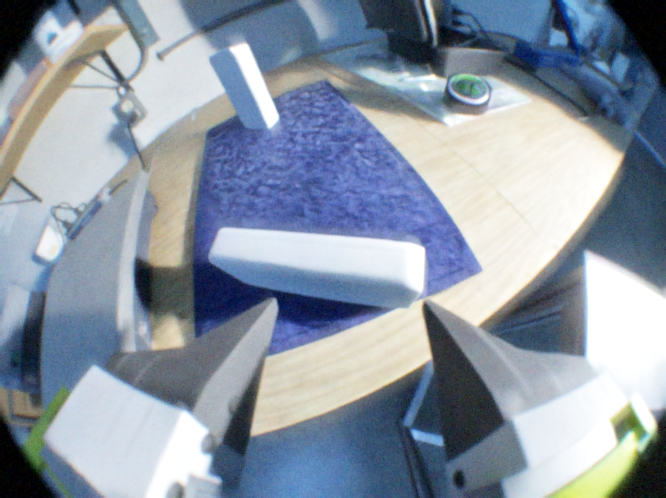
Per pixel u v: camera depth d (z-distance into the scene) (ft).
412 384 2.804
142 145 1.722
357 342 0.555
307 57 1.730
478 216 0.639
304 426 2.788
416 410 2.278
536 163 0.681
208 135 1.265
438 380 0.204
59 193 1.340
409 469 1.226
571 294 0.538
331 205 0.755
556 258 2.991
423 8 0.651
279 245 0.444
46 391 0.391
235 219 0.824
